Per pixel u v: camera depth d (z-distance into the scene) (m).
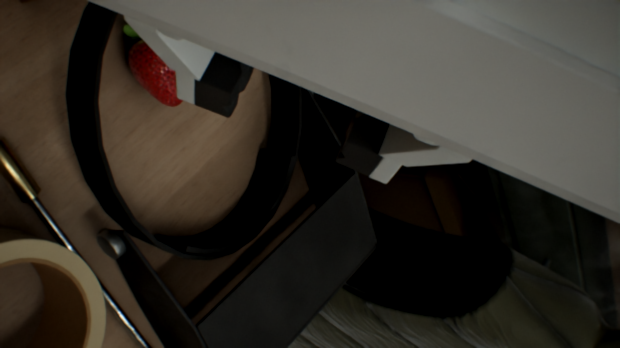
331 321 0.639
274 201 0.458
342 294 0.608
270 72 0.123
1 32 0.330
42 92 0.352
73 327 0.343
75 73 0.335
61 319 0.352
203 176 0.445
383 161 0.159
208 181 0.449
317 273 0.465
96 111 0.329
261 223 0.452
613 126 0.098
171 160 0.424
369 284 0.609
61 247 0.319
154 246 0.421
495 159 0.120
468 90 0.104
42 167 0.357
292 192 0.514
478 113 0.109
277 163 0.468
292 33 0.108
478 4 0.090
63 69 0.359
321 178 0.510
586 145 0.105
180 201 0.433
